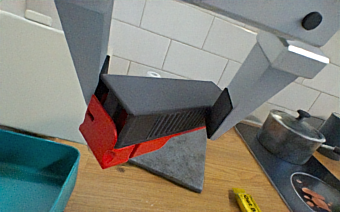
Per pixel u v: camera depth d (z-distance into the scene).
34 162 0.304
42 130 0.287
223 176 0.458
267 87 0.110
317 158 0.721
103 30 0.088
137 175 0.376
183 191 0.380
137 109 0.098
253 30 0.643
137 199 0.332
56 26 0.577
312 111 0.820
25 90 0.278
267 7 0.070
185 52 0.652
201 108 0.139
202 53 0.660
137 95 0.107
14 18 0.266
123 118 0.115
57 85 0.284
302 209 0.443
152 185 0.368
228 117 0.128
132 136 0.107
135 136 0.109
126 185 0.349
